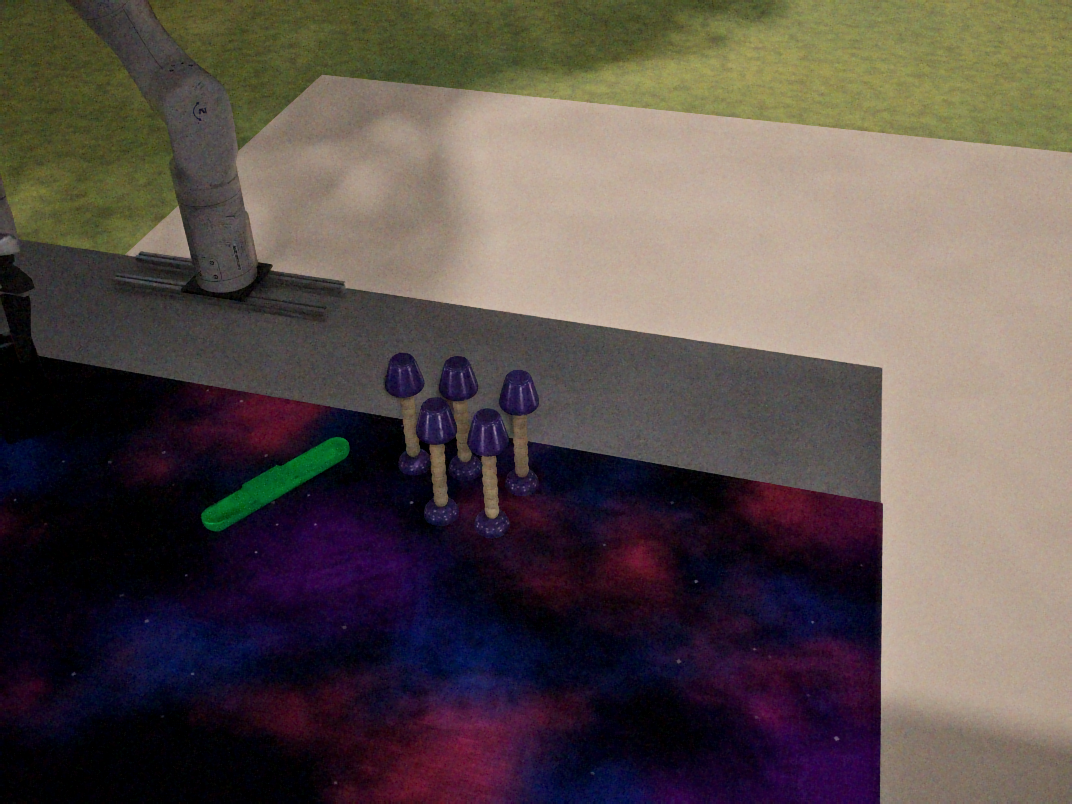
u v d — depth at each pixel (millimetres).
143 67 1400
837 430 1363
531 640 1098
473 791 964
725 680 1059
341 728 1016
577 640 1098
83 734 1012
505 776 976
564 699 1042
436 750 997
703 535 1216
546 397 1418
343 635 1104
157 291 1611
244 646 1093
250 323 1557
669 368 1468
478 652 1087
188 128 1405
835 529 1223
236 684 1056
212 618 1122
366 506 1254
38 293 1622
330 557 1191
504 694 1046
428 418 1134
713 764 985
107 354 1497
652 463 1313
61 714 1029
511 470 1303
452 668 1071
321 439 1350
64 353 1500
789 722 1020
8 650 1090
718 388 1432
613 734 1010
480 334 1534
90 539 1213
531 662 1077
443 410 1135
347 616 1124
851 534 1216
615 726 1017
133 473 1301
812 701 1039
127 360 1486
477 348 1506
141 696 1046
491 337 1528
